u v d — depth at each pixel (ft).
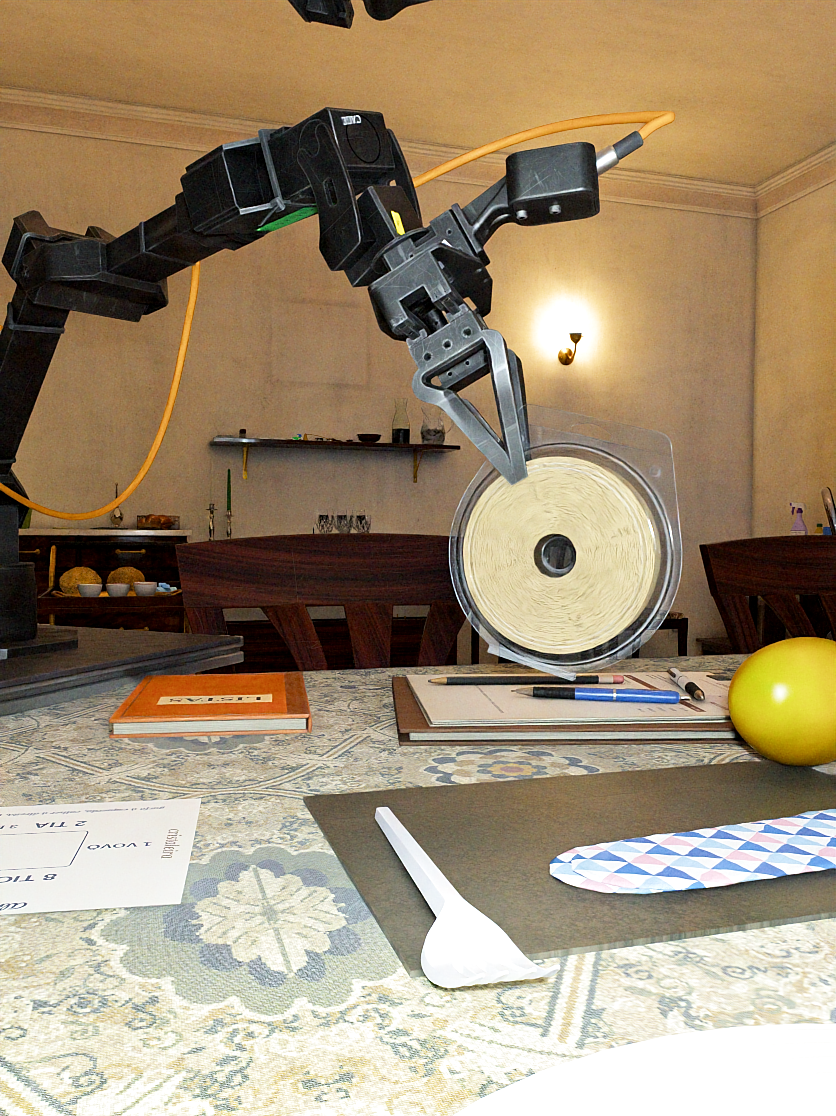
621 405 18.150
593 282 17.876
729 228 18.713
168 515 15.064
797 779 1.865
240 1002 0.994
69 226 15.099
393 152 1.770
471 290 1.736
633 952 1.117
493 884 1.305
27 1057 0.889
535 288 17.528
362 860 1.395
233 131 15.623
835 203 16.785
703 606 18.862
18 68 13.920
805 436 17.565
